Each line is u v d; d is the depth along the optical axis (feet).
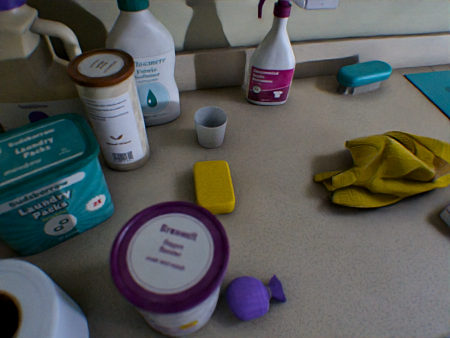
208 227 1.126
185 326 1.160
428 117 2.361
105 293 1.397
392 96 2.522
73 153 1.298
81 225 1.544
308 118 2.288
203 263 1.035
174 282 0.990
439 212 1.768
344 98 2.473
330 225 1.683
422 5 2.451
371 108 2.400
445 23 2.645
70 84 1.739
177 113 2.185
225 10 2.116
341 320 1.359
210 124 2.100
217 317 1.350
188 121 2.212
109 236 1.586
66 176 1.282
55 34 1.570
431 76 2.740
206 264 1.033
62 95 1.707
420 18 2.541
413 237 1.652
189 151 2.012
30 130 1.380
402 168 1.643
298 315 1.368
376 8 2.375
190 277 1.002
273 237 1.619
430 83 2.660
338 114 2.333
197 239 1.092
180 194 1.779
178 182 1.837
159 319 1.054
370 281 1.483
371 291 1.450
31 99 1.691
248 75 2.251
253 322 1.342
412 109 2.418
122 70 1.460
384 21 2.482
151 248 1.064
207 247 1.074
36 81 1.613
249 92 2.314
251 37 2.314
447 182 1.814
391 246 1.612
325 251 1.579
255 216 1.700
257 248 1.574
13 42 1.473
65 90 1.709
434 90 2.590
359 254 1.576
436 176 1.647
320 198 1.802
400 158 1.650
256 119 2.258
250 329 1.323
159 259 1.039
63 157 1.281
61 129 1.392
